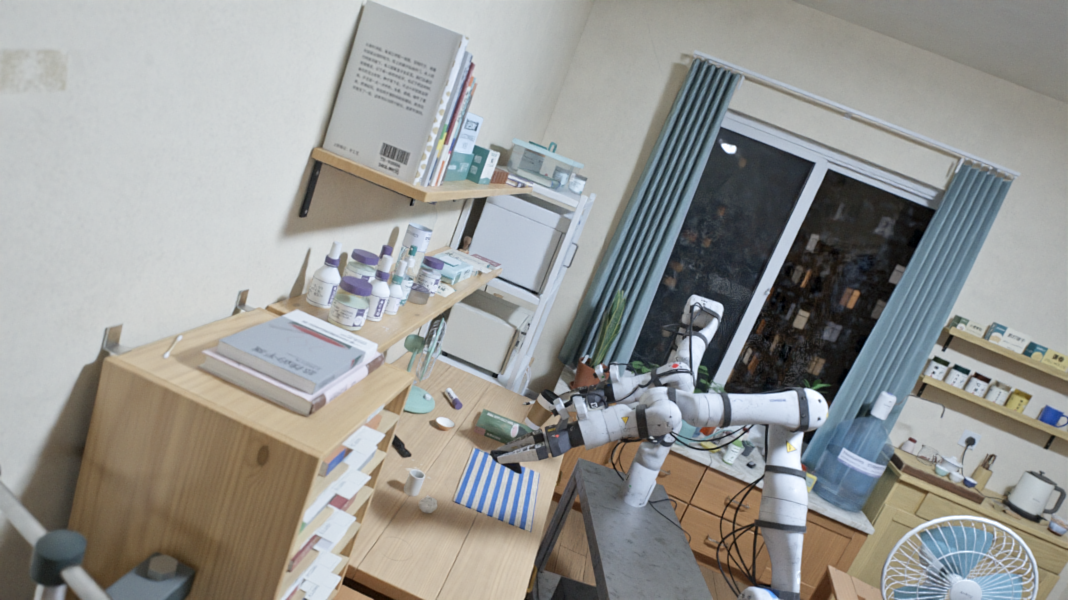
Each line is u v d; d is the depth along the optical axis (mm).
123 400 801
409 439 1779
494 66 2005
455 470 1714
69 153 654
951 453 3332
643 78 3265
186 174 840
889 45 3050
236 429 780
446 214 2160
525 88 2538
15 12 543
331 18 1021
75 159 664
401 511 1460
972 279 3169
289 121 1025
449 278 1799
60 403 782
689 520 3140
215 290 1014
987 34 2587
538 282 2363
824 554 3062
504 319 2476
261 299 1170
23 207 627
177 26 724
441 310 1589
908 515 3021
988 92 3013
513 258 2363
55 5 575
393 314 1394
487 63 1922
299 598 946
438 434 1868
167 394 788
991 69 2932
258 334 922
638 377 1746
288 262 1214
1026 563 2968
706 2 3153
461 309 2436
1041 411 3220
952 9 2494
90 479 832
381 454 1113
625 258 3365
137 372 793
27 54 569
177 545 826
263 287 1159
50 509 838
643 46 3238
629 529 2018
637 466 2157
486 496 1642
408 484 1524
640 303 3366
